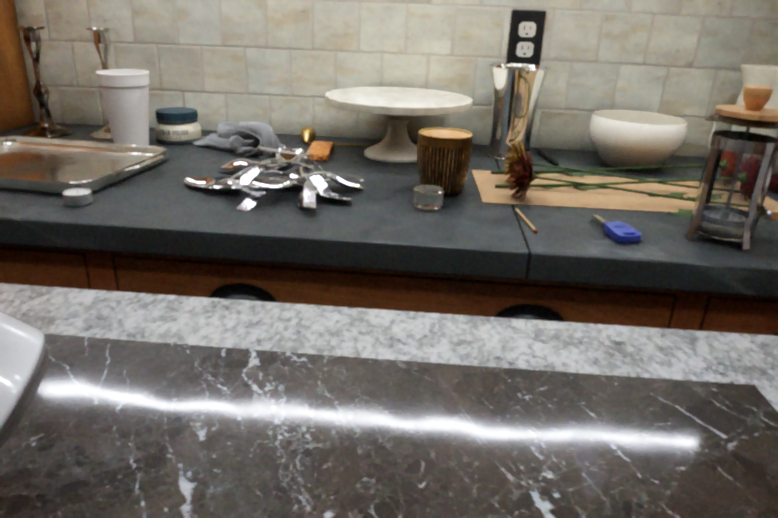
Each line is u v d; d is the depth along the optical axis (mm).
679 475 440
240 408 497
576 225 830
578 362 584
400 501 409
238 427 474
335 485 420
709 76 1219
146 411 489
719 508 411
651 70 1225
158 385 522
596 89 1250
